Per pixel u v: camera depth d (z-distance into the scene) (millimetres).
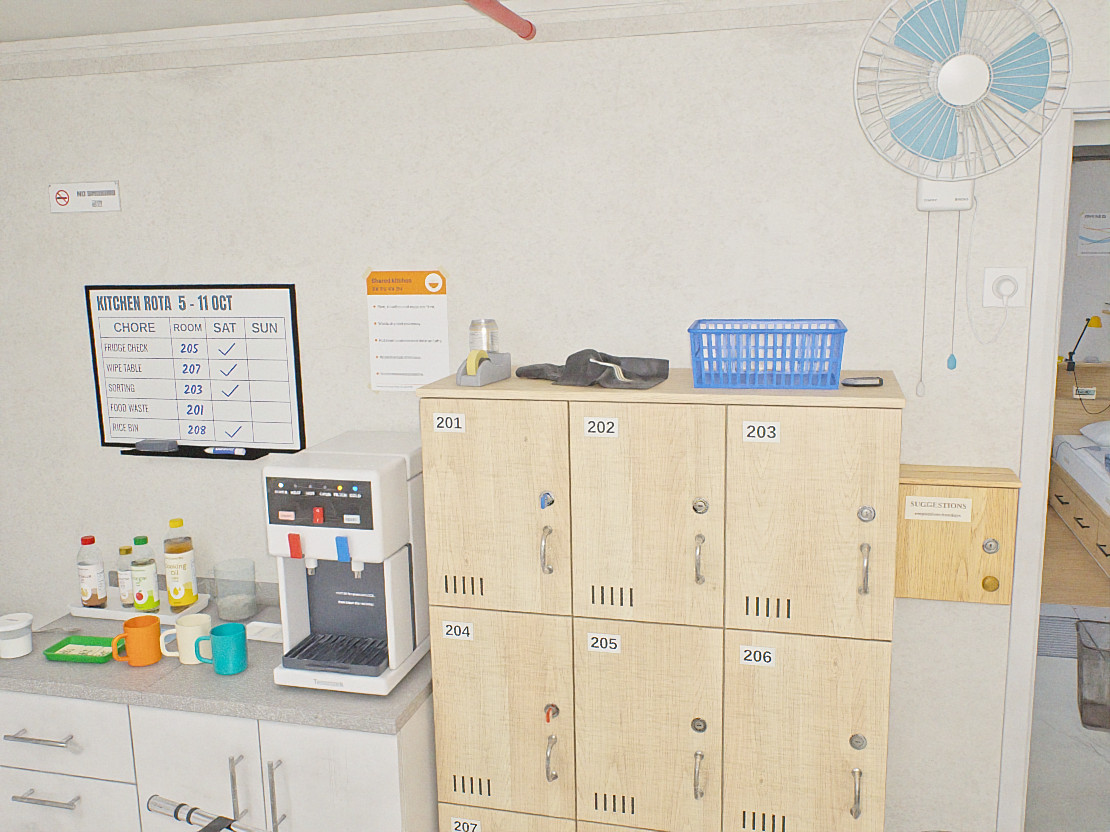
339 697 2166
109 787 2306
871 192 2160
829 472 1913
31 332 2777
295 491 2110
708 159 2233
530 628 2133
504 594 2134
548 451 2049
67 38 2574
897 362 2211
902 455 2244
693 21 2181
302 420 2598
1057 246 2077
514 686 2168
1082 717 3791
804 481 1928
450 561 2152
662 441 1985
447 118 2367
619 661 2095
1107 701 3649
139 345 2684
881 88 2118
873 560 1922
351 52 2389
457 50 2331
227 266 2585
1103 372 6577
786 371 2173
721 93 2201
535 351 2417
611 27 2227
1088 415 6529
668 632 2055
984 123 2080
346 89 2417
